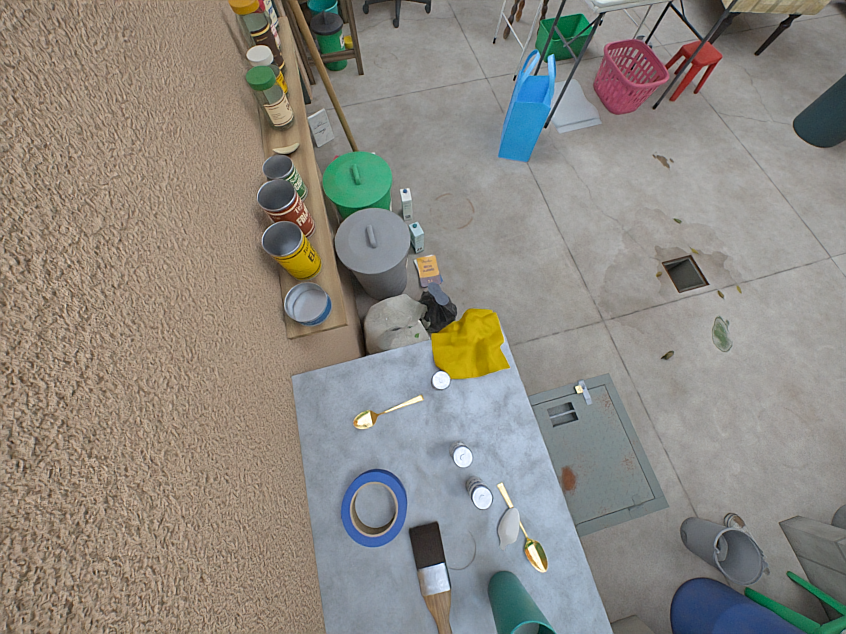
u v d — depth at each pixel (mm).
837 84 1816
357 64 2176
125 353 236
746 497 1355
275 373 485
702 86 2192
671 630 1208
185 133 400
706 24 2421
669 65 2072
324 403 527
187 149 395
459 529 466
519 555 454
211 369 333
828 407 1474
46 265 195
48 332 187
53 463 173
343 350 1037
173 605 221
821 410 1470
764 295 1666
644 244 1774
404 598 439
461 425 514
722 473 1387
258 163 660
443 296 1253
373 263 1225
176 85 407
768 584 1251
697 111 2112
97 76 275
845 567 1117
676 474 1388
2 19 203
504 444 504
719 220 1823
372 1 2423
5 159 186
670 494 1363
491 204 1873
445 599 426
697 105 2131
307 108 2151
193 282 340
